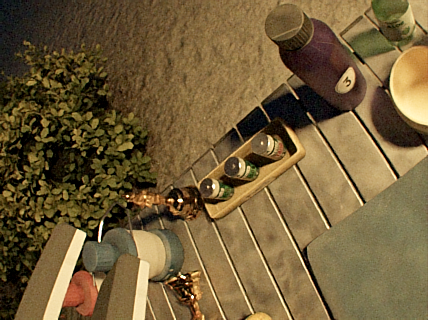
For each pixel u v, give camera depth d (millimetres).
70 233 82
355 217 422
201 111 1680
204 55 1732
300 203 501
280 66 1411
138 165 1609
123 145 1493
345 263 410
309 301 461
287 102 543
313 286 462
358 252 402
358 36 470
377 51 447
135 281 82
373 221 397
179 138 1753
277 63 1424
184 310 618
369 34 457
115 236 571
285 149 522
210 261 596
